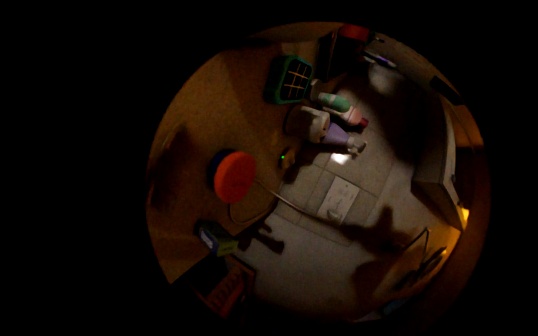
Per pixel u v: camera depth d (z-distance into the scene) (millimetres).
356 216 358
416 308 324
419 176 287
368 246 382
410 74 167
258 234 402
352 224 363
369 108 298
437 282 340
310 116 164
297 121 172
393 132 305
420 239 366
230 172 81
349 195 339
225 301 193
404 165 328
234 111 70
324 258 399
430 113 211
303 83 110
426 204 341
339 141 265
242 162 92
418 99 254
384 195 350
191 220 64
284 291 456
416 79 171
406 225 361
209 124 51
